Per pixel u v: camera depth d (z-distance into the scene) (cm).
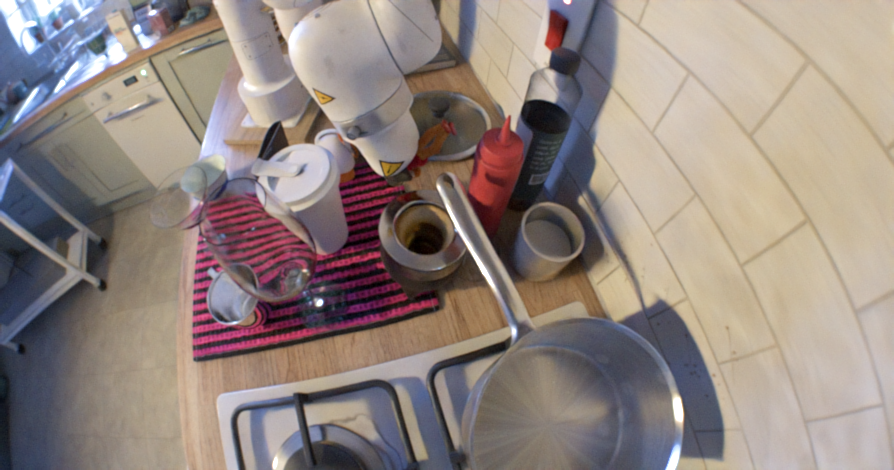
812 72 11.0
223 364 33.5
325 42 19.8
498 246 45.3
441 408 32.0
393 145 28.4
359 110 24.3
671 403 21.7
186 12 90.5
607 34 28.7
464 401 33.8
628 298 35.9
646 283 32.3
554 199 49.2
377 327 38.3
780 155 15.1
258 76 46.3
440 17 80.9
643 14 23.3
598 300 41.7
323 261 42.0
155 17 76.9
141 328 109.9
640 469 21.4
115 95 87.6
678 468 27.4
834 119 10.4
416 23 20.5
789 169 14.6
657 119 26.1
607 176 35.6
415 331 38.4
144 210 144.3
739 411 19.8
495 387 30.7
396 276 34.8
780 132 14.6
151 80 92.8
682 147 24.0
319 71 21.2
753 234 18.5
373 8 19.7
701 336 24.9
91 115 87.6
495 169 32.3
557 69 29.3
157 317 114.3
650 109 26.5
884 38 5.3
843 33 7.9
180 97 107.6
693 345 26.0
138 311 113.8
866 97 7.8
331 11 19.6
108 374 93.8
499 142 31.6
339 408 32.2
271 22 42.4
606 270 39.5
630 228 33.5
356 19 19.8
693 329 25.9
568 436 27.9
